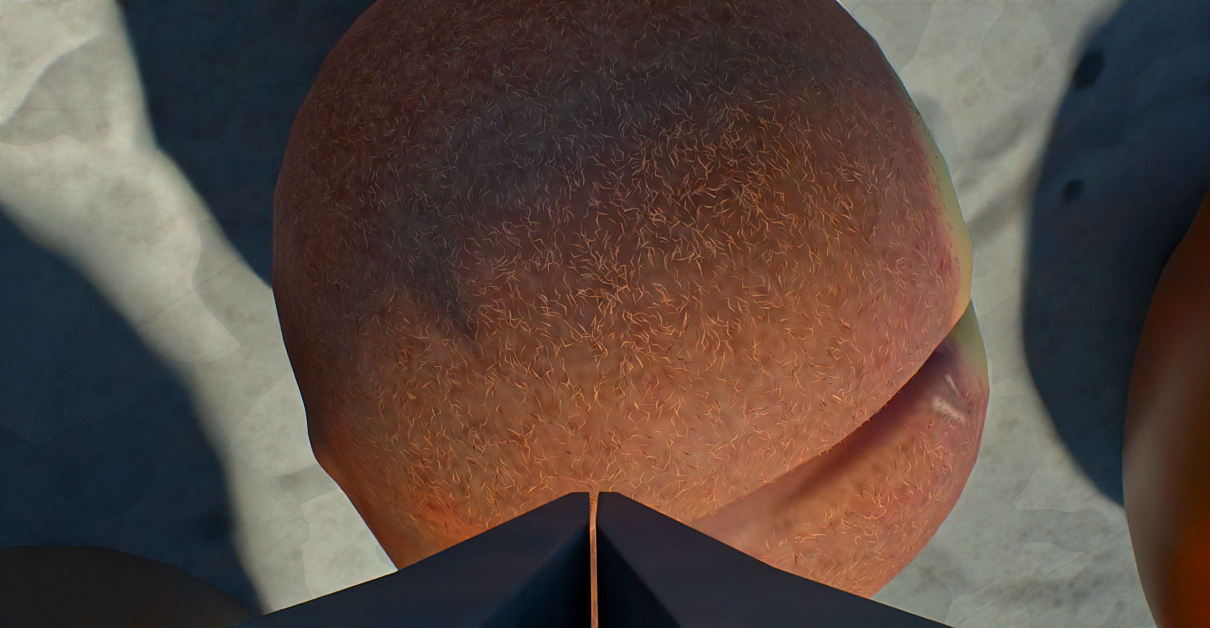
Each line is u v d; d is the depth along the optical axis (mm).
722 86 253
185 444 318
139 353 309
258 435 320
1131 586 378
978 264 340
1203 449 314
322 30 296
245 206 304
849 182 254
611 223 248
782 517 259
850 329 253
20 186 294
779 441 253
